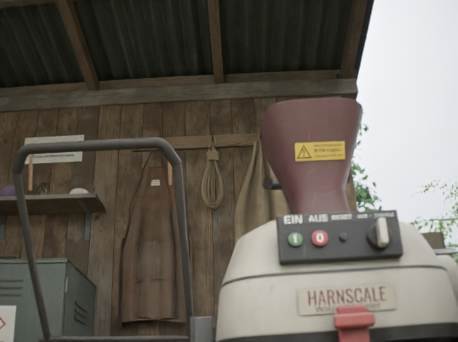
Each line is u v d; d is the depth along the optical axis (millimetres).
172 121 3028
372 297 835
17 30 2869
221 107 3054
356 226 886
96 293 2626
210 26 2748
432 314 822
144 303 2540
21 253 2729
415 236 926
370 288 841
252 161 2822
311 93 3052
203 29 2940
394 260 874
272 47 3074
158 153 2946
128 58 3085
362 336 782
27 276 2182
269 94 3060
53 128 3044
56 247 2737
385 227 848
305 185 1069
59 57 3054
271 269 879
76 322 2277
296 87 3073
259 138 2934
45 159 2956
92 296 2561
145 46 3023
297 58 3118
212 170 2819
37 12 2775
